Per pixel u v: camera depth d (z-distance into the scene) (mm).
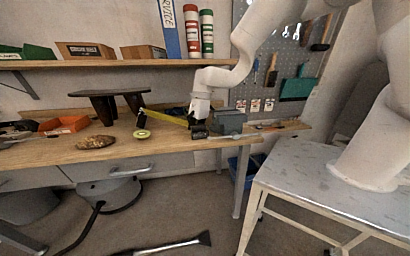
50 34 691
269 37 849
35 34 682
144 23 730
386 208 269
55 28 682
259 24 309
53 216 1021
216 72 431
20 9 630
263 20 302
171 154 537
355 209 268
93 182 862
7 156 455
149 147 490
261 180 345
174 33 530
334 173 352
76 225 956
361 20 908
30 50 518
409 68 174
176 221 967
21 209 906
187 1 712
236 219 971
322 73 1031
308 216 979
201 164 1383
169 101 980
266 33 329
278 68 965
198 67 891
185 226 934
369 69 939
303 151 464
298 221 948
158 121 755
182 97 980
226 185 1264
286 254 780
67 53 514
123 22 713
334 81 1125
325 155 440
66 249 794
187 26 538
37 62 498
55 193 1221
